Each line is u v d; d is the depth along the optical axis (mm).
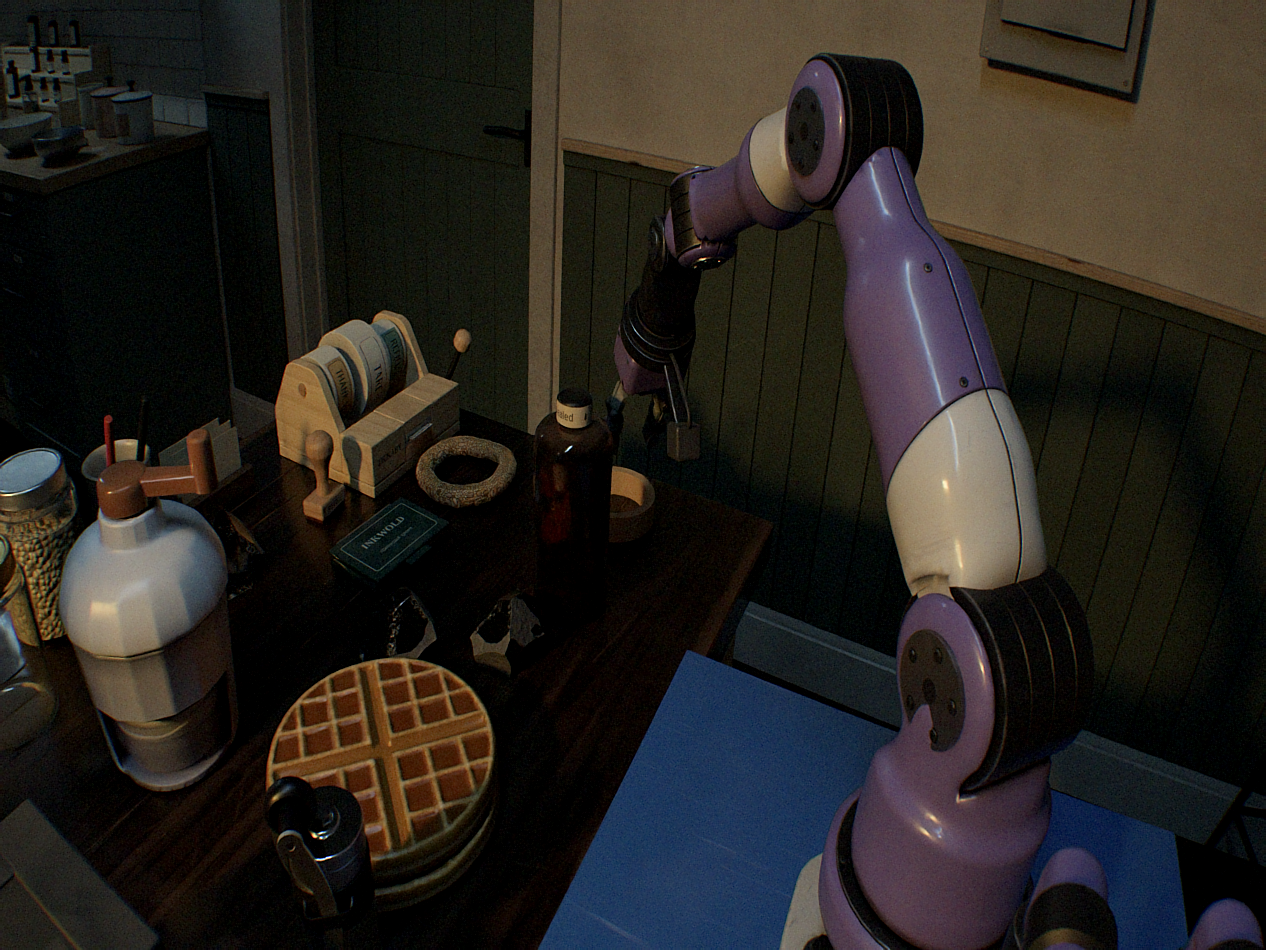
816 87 410
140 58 2618
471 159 2283
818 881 475
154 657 522
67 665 665
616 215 2009
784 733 635
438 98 2258
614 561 863
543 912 544
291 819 410
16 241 2252
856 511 1970
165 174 2459
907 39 1601
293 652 715
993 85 1554
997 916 363
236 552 773
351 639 736
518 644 711
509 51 2125
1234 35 1317
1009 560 341
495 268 2362
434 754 591
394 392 1071
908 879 368
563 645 757
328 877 426
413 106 2303
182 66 2532
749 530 927
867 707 2117
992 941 370
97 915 356
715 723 639
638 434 2179
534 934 531
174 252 2557
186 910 508
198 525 569
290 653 714
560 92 1981
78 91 2516
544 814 608
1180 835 1821
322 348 937
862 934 385
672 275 682
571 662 740
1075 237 1571
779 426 1991
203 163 2591
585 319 2142
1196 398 1539
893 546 1956
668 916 505
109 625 502
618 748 665
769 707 656
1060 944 163
